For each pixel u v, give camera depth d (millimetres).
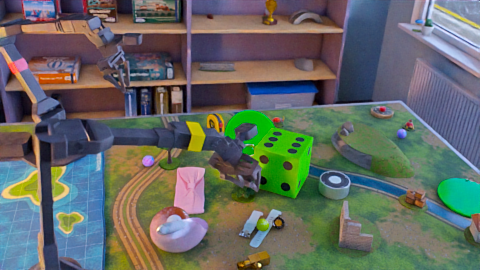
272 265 1256
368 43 3947
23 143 1543
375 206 1528
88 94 3384
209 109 3666
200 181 1550
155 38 3357
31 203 1373
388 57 3905
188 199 1447
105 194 1446
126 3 3191
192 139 1069
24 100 3263
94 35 1353
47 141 870
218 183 1553
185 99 3360
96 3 2940
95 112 3445
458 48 3144
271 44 3659
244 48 3603
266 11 3438
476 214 1411
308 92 3560
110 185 1487
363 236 1312
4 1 2953
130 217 1366
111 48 1389
